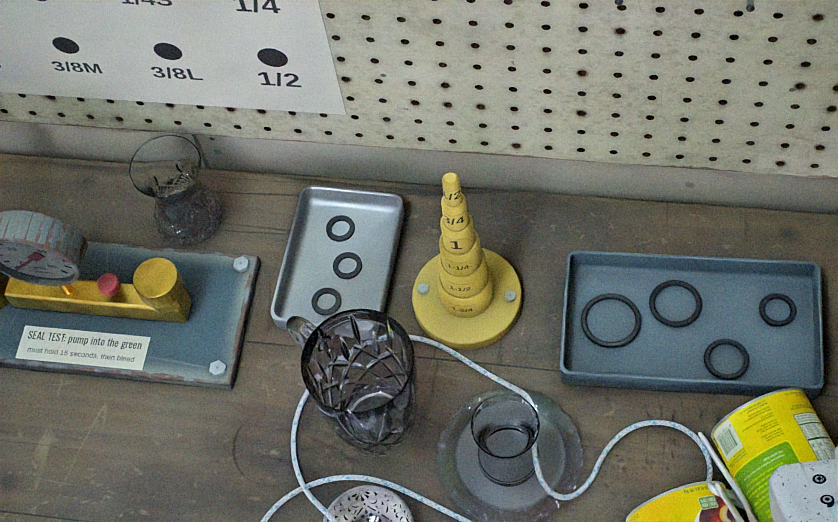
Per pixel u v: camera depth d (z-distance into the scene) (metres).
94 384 1.129
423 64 1.004
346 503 1.041
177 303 1.103
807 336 1.080
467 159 1.153
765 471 0.967
